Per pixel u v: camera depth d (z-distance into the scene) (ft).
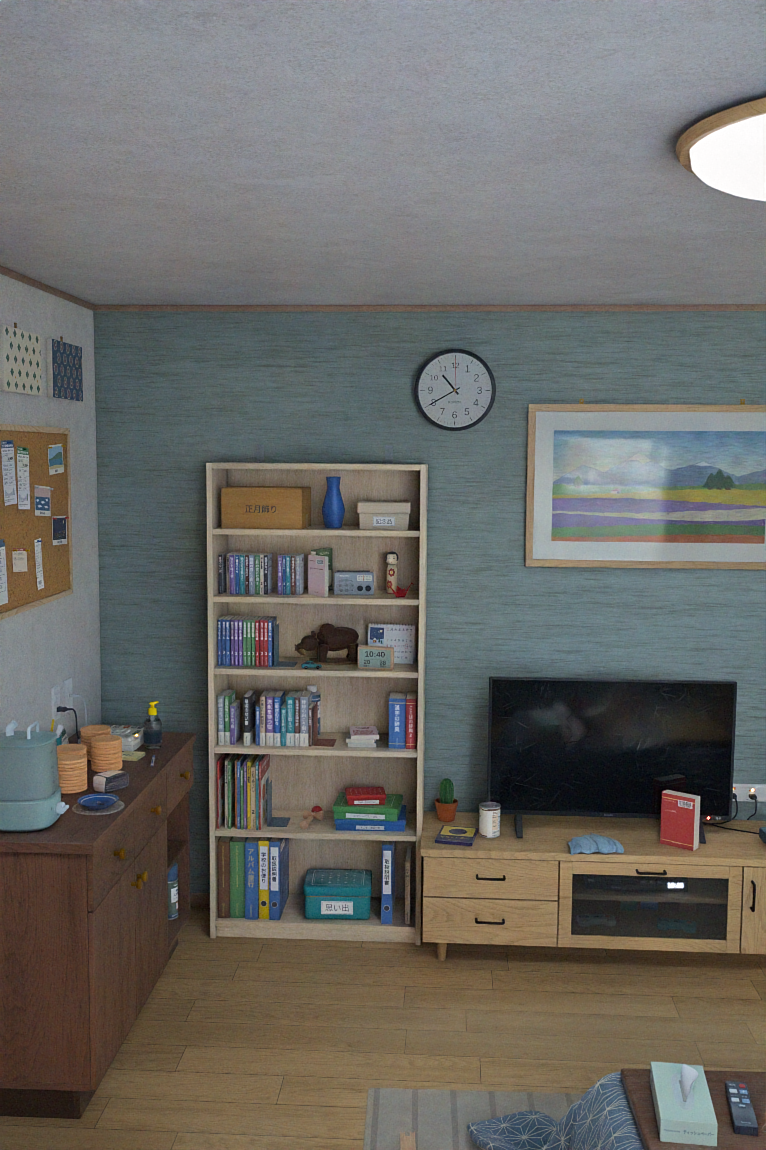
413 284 12.567
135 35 5.144
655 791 13.899
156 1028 12.097
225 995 12.836
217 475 14.034
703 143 6.358
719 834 14.011
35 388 12.374
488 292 13.145
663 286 12.600
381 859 15.053
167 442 14.688
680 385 14.215
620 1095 8.682
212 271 11.782
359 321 14.372
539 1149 9.633
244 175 7.701
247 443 14.626
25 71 5.647
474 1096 10.845
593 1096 8.897
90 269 11.730
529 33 5.079
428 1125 10.374
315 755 14.956
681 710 13.772
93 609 14.733
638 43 5.196
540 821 14.442
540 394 14.332
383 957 13.826
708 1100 8.145
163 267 11.557
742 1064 11.486
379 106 6.152
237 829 14.248
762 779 14.687
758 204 8.487
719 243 10.043
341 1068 11.337
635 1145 8.042
